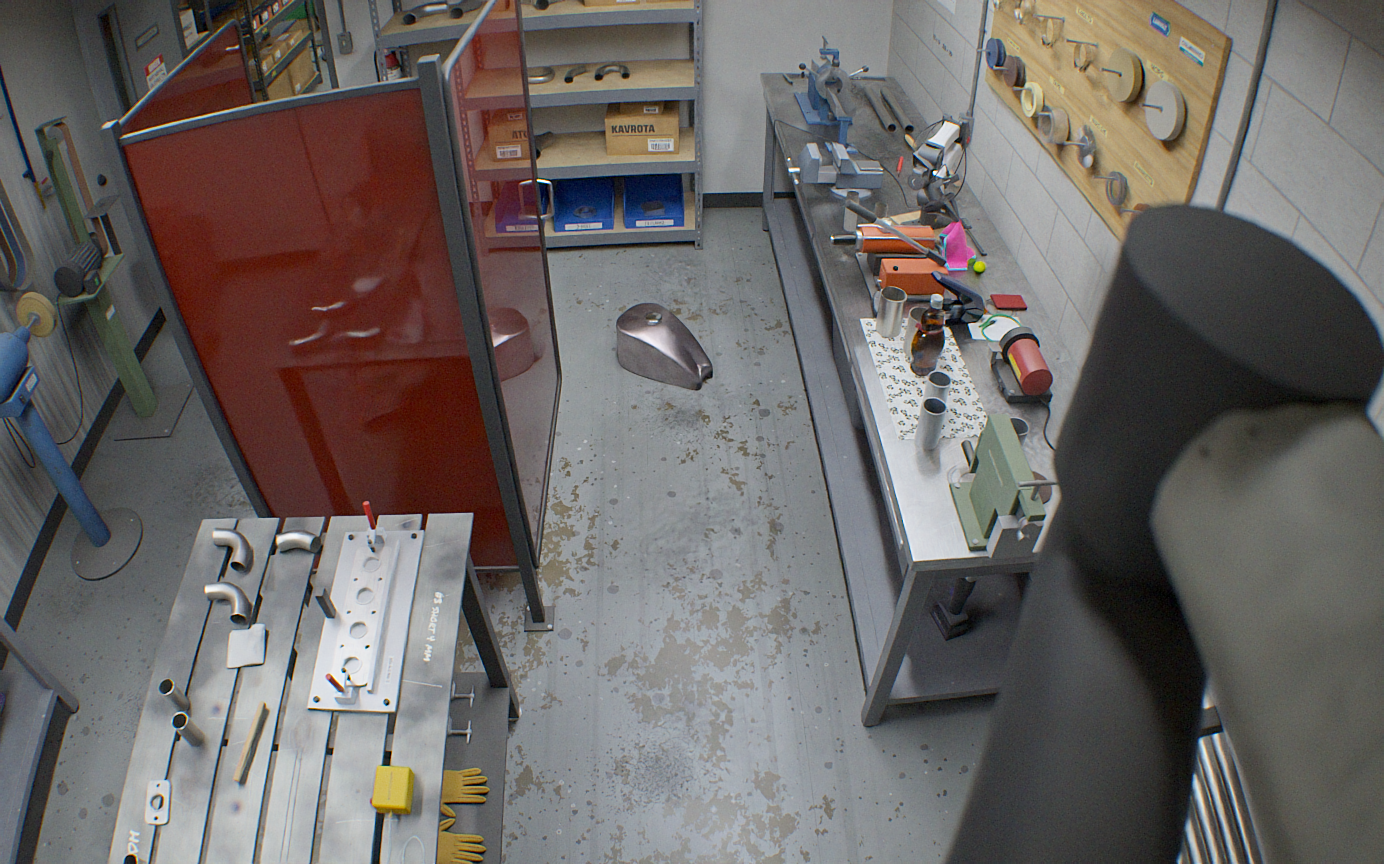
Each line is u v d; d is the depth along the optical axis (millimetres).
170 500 3271
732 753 2539
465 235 1834
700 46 3631
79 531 3142
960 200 3070
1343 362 313
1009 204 2830
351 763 1574
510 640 2831
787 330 3957
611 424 3541
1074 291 2399
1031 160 2592
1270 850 257
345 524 2010
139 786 1488
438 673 1728
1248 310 337
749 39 4017
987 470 1889
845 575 2999
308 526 2005
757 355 3833
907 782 2444
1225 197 1547
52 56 2802
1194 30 1500
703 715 2633
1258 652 283
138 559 3044
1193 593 339
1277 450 303
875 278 2608
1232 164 1485
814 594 2946
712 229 4584
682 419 3555
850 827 2351
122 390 3765
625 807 2417
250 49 6125
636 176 4582
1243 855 1305
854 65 4125
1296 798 243
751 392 3664
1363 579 249
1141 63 1768
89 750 2426
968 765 2469
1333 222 1198
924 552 1932
